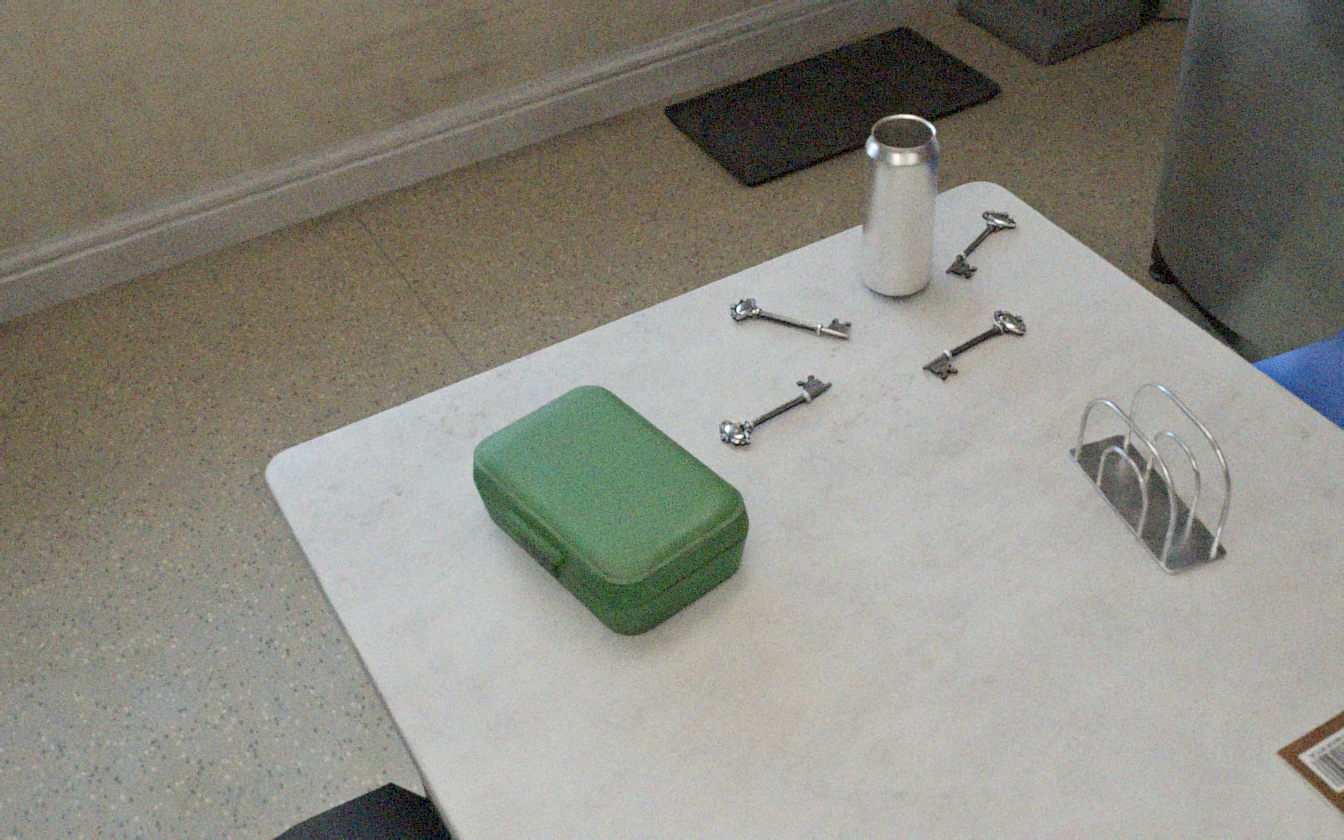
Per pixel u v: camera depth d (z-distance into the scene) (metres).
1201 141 2.196
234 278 2.779
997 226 1.511
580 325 2.621
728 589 1.178
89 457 2.431
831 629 1.142
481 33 2.893
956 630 1.135
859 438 1.298
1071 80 3.152
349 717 2.016
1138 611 1.140
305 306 2.704
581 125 3.115
